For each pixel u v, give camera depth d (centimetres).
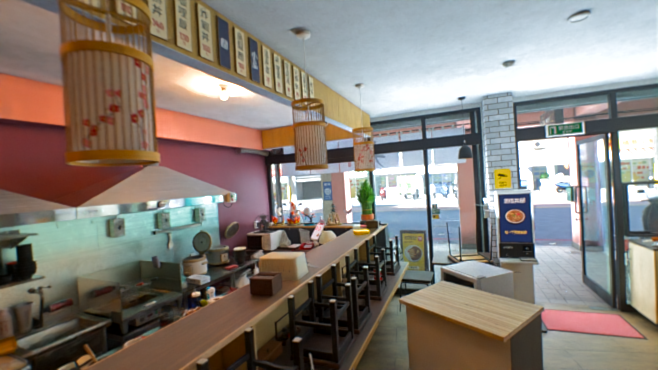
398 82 300.5
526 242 342.0
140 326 257.3
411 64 254.3
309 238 484.5
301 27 182.6
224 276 351.7
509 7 173.1
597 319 338.3
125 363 119.5
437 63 255.4
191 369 117.8
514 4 170.1
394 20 181.1
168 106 330.6
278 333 217.8
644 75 321.0
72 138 70.6
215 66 156.3
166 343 134.2
